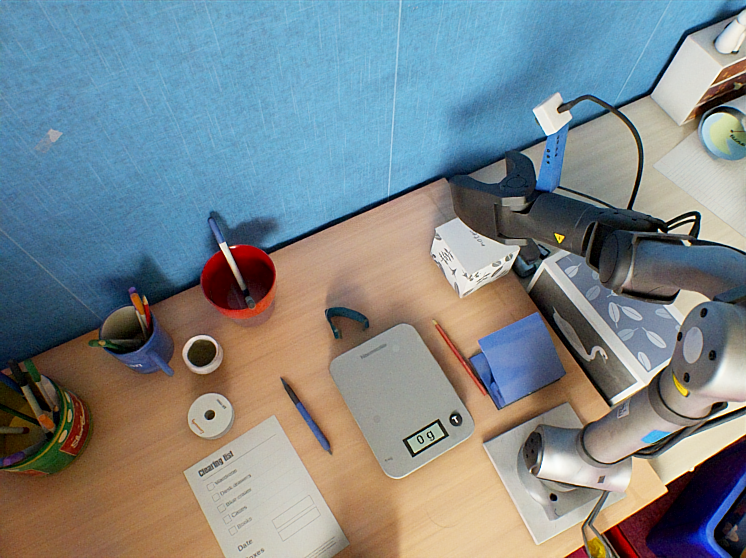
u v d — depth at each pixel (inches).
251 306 29.04
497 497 30.74
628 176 41.75
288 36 24.56
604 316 31.29
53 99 21.72
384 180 38.00
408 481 31.09
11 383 29.60
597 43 36.70
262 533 29.82
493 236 30.68
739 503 46.87
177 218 31.00
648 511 58.31
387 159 36.10
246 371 33.86
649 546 55.86
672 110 43.95
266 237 36.82
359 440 32.07
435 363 33.16
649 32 38.67
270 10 23.07
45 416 27.14
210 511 30.30
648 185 41.39
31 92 21.07
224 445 31.90
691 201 40.77
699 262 17.66
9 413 31.99
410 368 33.02
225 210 32.44
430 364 33.13
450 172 41.46
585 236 26.38
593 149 42.87
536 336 32.11
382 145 34.58
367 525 30.07
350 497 30.70
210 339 32.89
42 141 23.00
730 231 39.64
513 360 31.77
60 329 34.28
